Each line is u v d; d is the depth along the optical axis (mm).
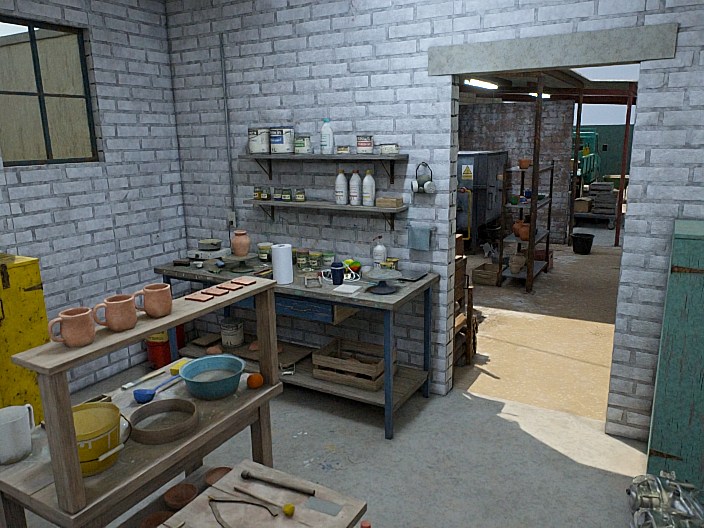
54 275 3649
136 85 4062
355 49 3498
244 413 1975
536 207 5884
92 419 1710
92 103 3834
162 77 4259
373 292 3124
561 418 3394
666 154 2767
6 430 1619
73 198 3713
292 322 4247
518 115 8484
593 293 5971
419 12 3243
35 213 3503
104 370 4059
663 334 2539
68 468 1394
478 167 7648
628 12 2723
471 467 2915
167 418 1900
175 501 2170
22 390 3093
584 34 2831
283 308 3394
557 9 2875
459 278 5348
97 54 3767
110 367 4102
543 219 8627
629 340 3040
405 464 2953
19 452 1656
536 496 2674
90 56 3742
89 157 3862
